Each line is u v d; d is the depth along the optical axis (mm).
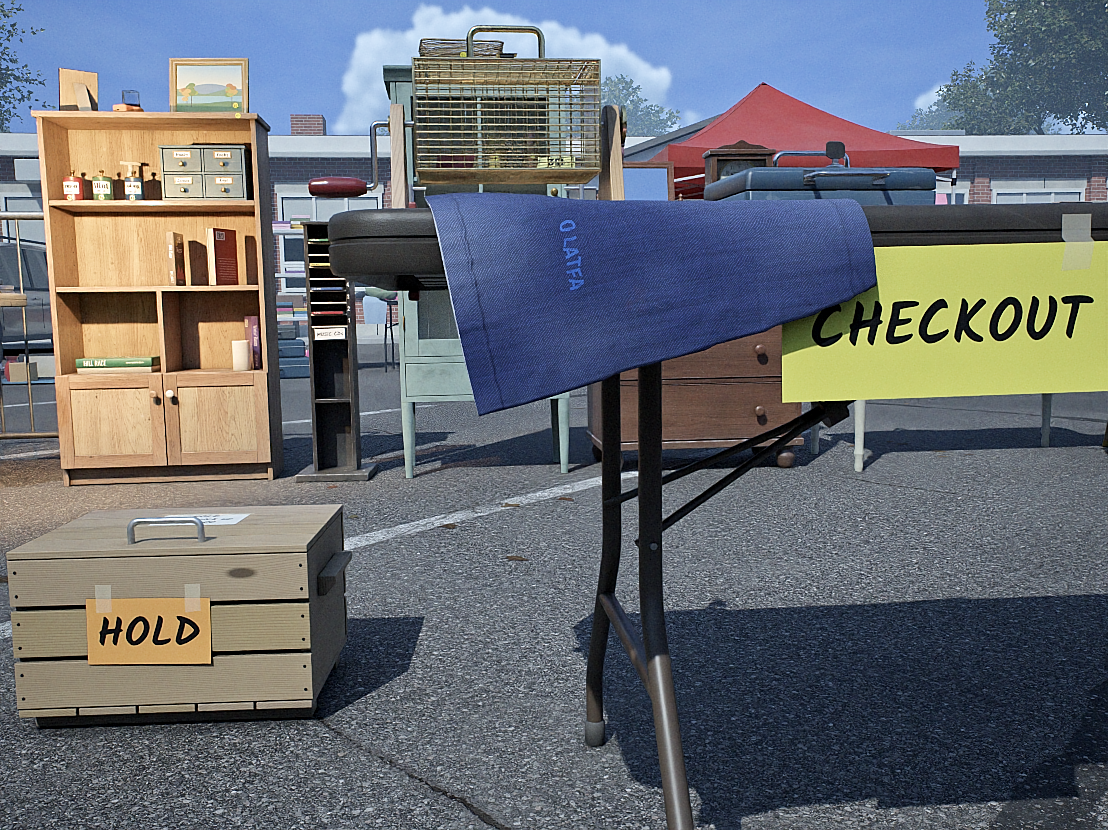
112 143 4044
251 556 1601
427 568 2604
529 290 763
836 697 1719
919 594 2311
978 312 816
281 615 1613
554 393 777
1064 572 2482
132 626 1605
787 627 2089
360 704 1719
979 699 1704
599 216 773
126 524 1778
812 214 787
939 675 1814
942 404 6474
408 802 1378
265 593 1608
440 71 1171
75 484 3940
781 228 781
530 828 1304
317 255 3918
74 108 3895
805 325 802
